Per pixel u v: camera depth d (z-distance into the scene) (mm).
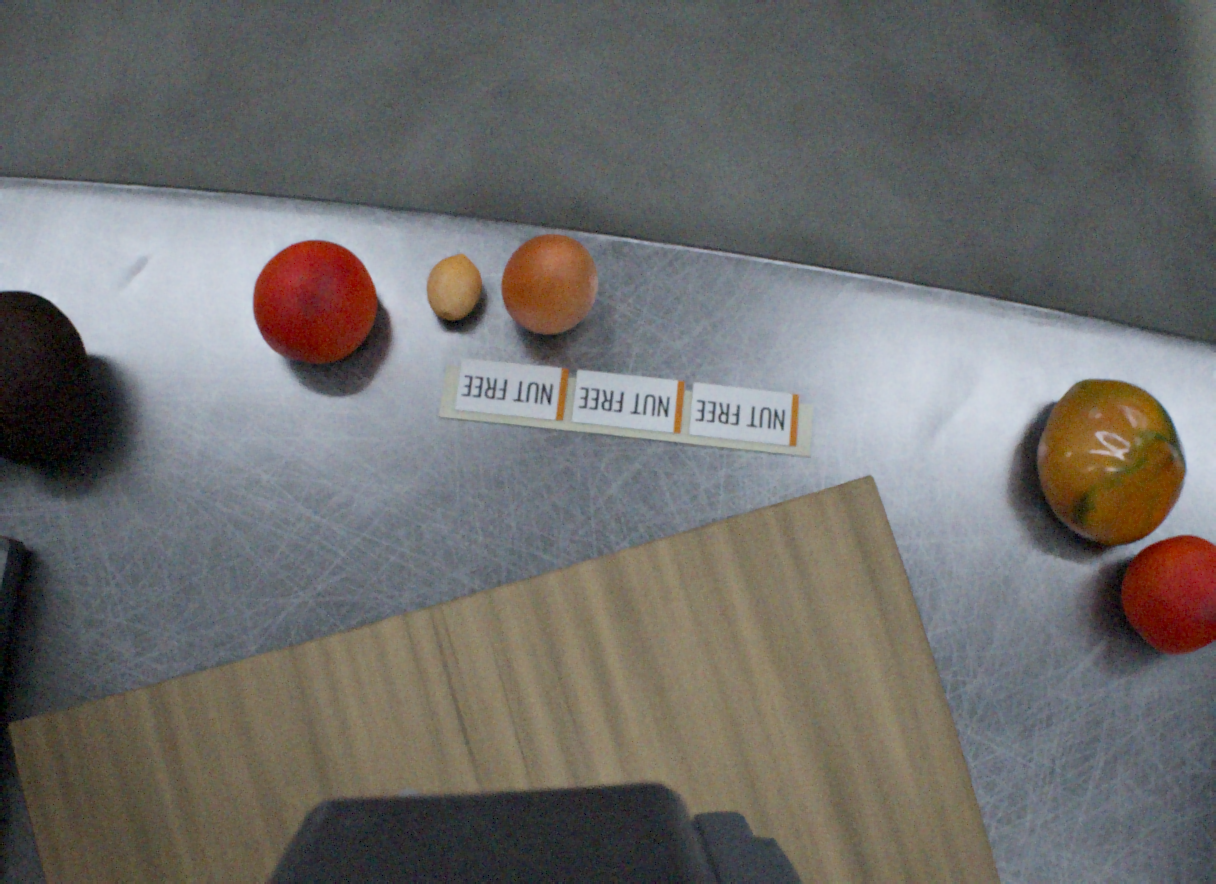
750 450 478
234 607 456
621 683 445
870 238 1370
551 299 441
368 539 465
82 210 495
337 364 481
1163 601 428
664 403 480
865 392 486
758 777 438
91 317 483
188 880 420
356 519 467
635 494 473
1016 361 492
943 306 497
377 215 498
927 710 446
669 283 494
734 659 449
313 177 1366
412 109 1391
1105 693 459
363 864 69
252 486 468
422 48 1413
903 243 1370
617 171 1379
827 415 483
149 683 448
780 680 447
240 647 453
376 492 469
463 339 486
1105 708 458
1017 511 476
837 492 465
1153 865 442
